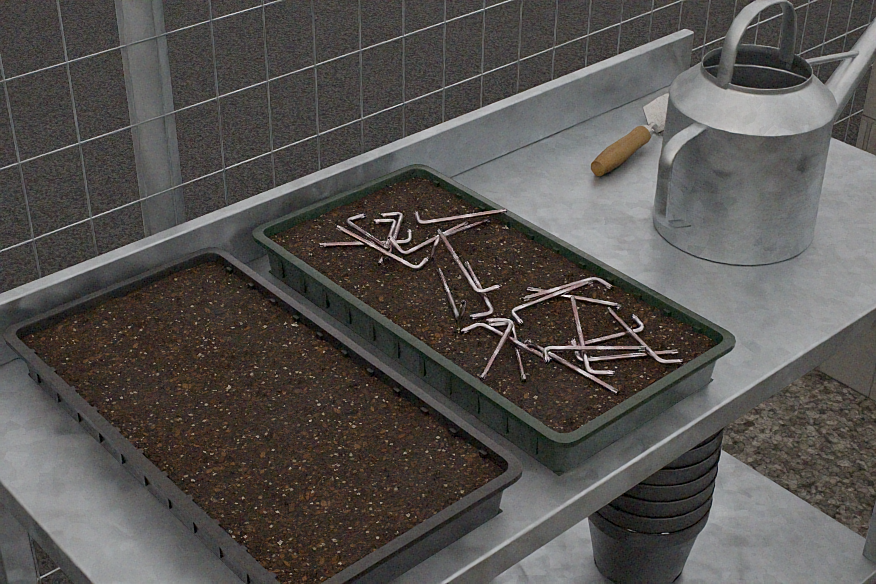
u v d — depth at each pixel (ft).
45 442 4.660
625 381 4.728
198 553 4.223
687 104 5.490
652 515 6.595
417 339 4.856
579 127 6.721
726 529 7.403
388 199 5.779
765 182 5.448
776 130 5.331
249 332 4.954
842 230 5.915
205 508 4.167
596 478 4.538
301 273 5.254
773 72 5.875
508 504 4.426
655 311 5.089
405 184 5.888
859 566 7.184
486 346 4.896
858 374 9.440
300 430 4.485
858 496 8.614
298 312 4.997
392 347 5.038
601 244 5.794
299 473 4.307
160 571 4.157
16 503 4.440
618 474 4.578
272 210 5.601
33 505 4.397
